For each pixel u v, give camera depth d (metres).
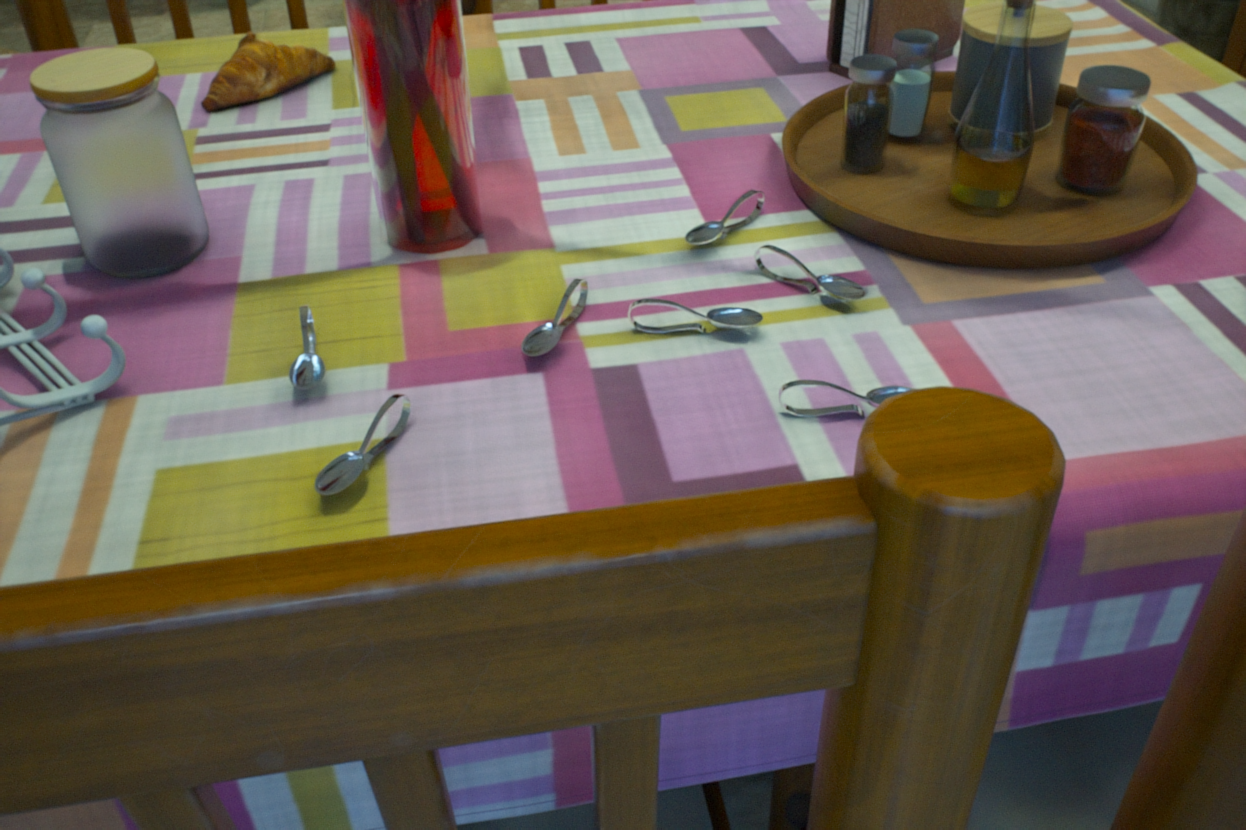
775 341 0.835
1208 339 0.826
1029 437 0.328
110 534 0.686
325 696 0.330
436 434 0.756
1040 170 1.018
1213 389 0.779
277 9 3.806
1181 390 0.778
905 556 0.324
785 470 0.720
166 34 3.633
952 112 1.088
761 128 1.133
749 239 0.956
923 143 1.068
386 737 0.345
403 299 0.891
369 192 1.038
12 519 0.698
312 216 1.004
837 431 0.750
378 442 0.751
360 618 0.313
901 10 1.180
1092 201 0.970
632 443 0.745
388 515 0.694
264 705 0.328
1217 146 1.080
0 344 0.819
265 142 1.129
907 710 0.360
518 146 1.110
